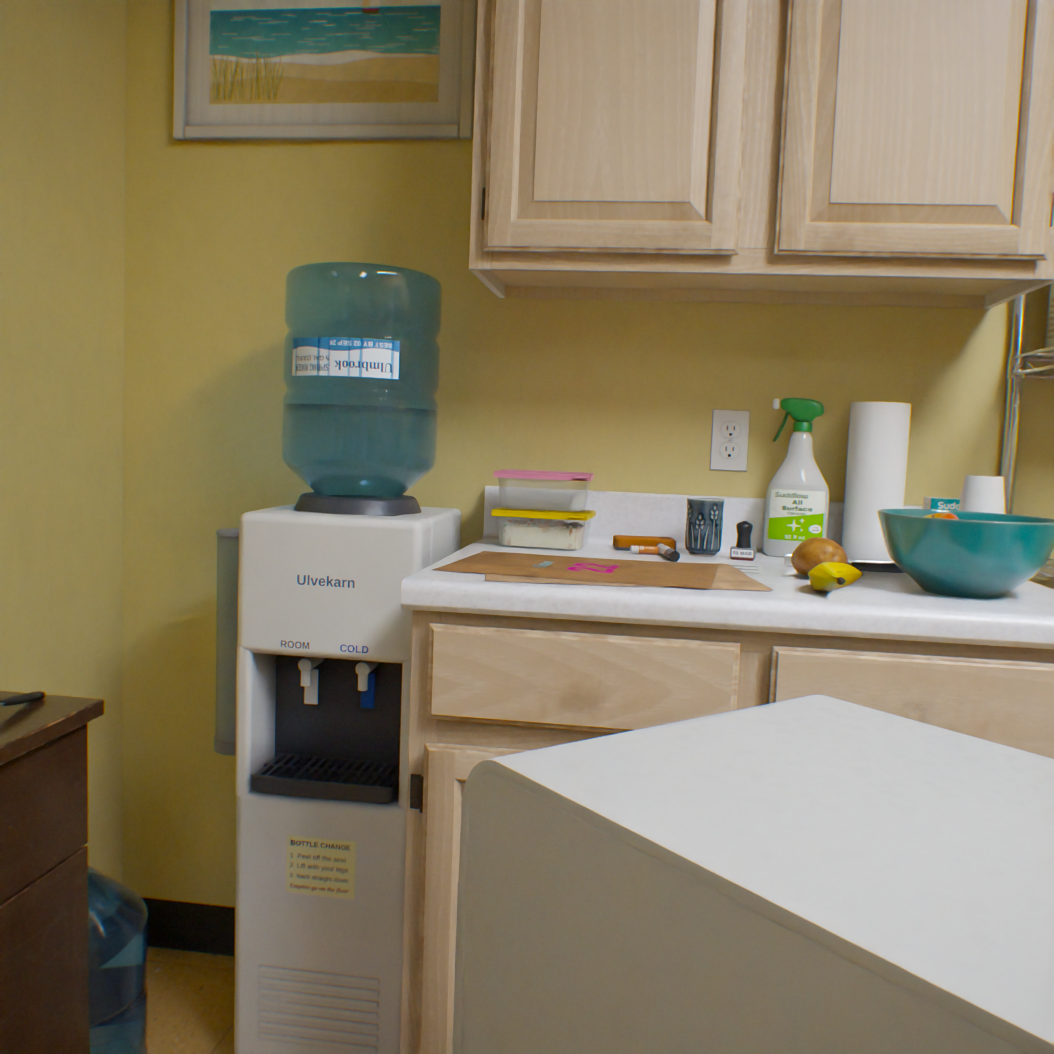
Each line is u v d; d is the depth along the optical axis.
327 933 1.604
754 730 0.775
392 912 1.585
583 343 1.831
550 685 1.248
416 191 1.849
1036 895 0.497
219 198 1.901
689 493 1.828
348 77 1.842
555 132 1.489
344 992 1.607
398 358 1.579
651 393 1.822
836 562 1.357
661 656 1.226
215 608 1.972
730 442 1.805
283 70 1.857
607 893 0.583
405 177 1.850
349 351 1.554
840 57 1.426
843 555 1.403
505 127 1.497
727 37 1.444
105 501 1.916
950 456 1.761
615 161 1.481
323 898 1.600
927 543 1.278
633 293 1.804
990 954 0.436
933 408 1.758
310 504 1.625
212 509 1.955
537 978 0.642
